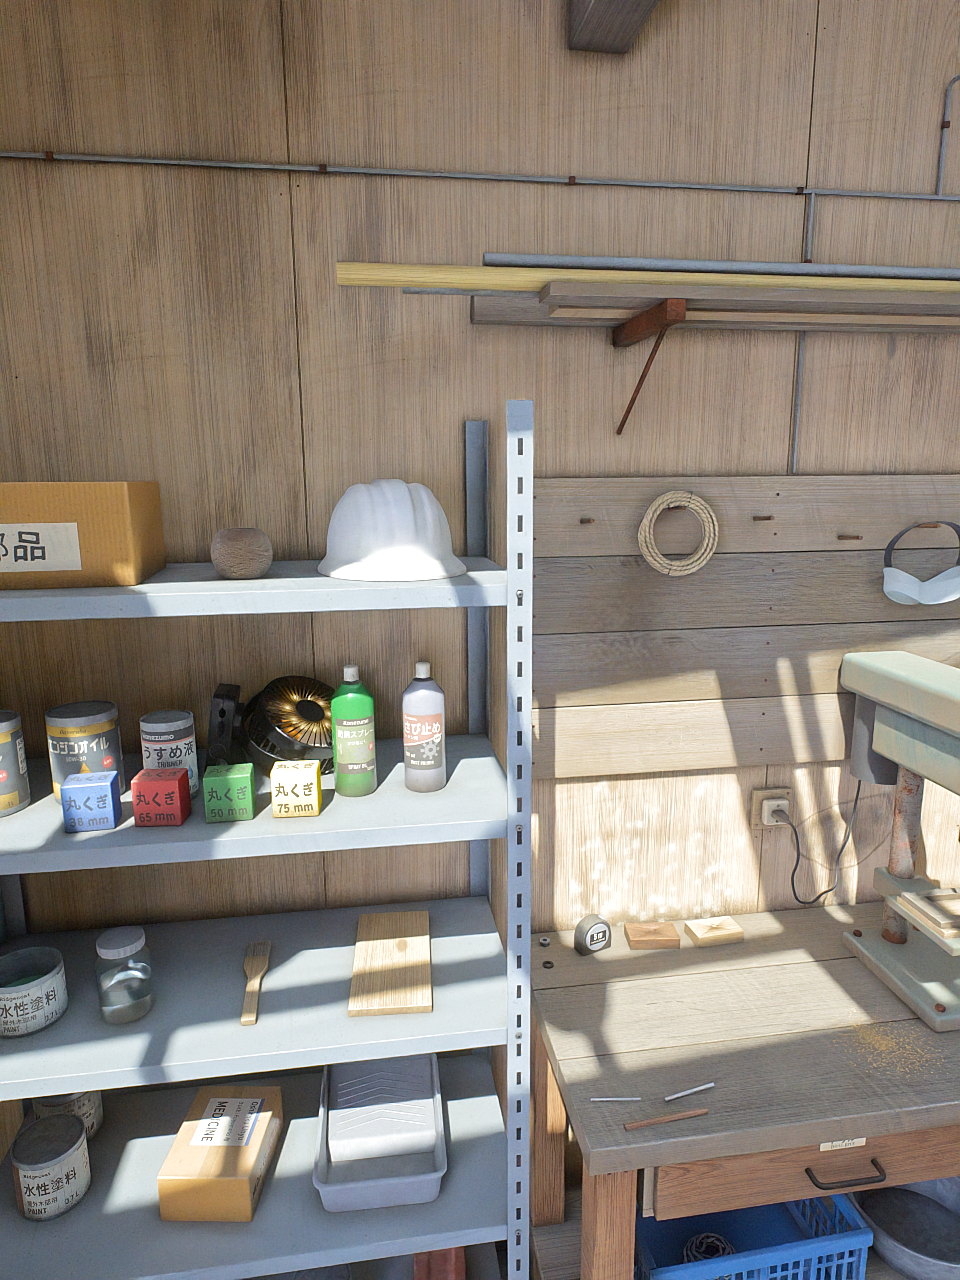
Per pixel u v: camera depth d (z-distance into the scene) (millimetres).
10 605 999
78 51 1240
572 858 1639
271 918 1532
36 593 1035
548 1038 1356
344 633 1477
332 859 1560
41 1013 1219
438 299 1389
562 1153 1646
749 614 1570
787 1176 1231
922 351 1538
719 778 1654
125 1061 1159
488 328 1410
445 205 1361
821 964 1541
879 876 1558
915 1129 1199
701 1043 1332
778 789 1665
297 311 1360
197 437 1374
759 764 1638
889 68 1426
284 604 1049
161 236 1307
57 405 1332
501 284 1198
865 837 1735
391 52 1305
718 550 1535
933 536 1596
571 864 1641
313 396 1389
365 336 1383
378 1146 1428
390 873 1584
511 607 1093
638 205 1408
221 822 1151
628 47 1335
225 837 1103
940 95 1449
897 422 1558
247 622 1448
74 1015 1259
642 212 1411
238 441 1385
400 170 1332
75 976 1358
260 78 1284
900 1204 1713
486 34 1320
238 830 1125
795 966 1536
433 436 1432
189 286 1327
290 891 1560
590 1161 1123
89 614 1015
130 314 1322
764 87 1401
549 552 1486
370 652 1491
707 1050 1313
